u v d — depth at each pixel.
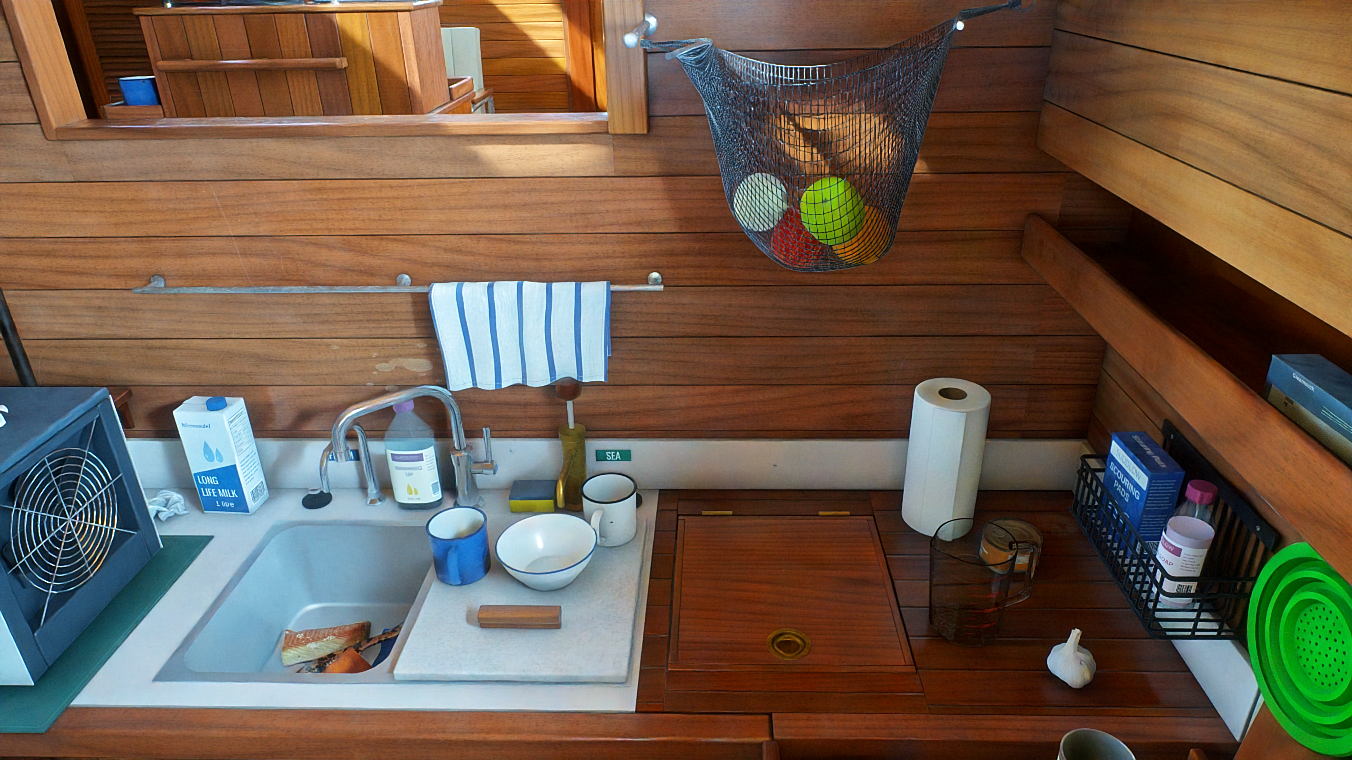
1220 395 0.821
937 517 1.406
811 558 1.381
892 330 1.433
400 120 1.321
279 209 1.374
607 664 1.158
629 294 1.419
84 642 1.233
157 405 1.537
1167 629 1.066
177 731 1.093
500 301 1.373
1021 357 1.447
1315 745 0.844
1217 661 1.090
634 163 1.326
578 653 1.178
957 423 1.326
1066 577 1.329
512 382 1.435
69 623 1.206
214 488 1.496
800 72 1.261
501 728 1.087
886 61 1.148
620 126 1.288
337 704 1.127
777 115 1.288
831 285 1.403
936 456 1.363
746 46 1.247
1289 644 0.899
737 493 1.551
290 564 1.497
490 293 1.368
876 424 1.510
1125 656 1.179
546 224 1.371
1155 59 0.941
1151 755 1.061
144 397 1.531
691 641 1.219
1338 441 0.774
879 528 1.450
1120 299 1.024
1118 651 1.188
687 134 1.304
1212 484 1.041
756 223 1.144
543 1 3.310
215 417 1.432
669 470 1.547
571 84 3.428
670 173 1.331
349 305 1.443
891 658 1.183
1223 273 1.094
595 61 3.354
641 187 1.341
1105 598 1.285
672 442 1.522
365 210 1.370
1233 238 0.800
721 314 1.430
